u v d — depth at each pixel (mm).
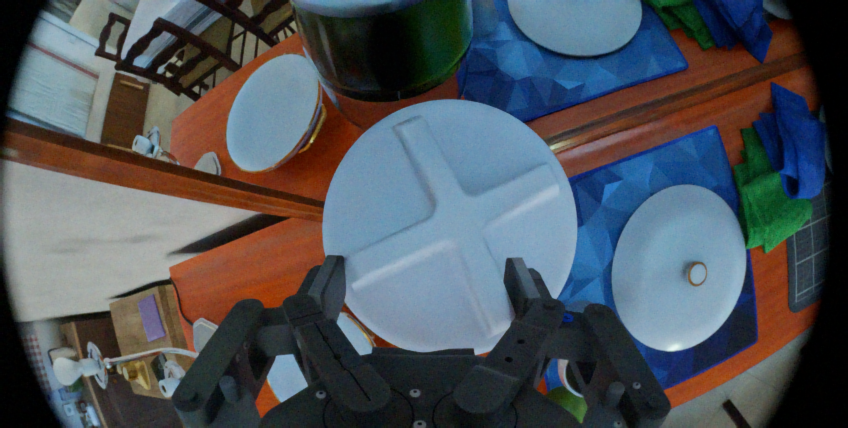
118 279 838
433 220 144
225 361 95
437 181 146
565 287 454
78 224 354
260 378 115
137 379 1088
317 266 166
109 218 384
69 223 337
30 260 387
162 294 1073
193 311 678
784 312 326
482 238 143
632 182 433
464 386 83
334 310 152
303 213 443
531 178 148
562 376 303
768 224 328
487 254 142
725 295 351
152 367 1077
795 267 322
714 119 394
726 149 386
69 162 168
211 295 658
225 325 112
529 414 81
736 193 375
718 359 364
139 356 486
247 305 122
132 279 909
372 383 84
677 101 391
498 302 143
